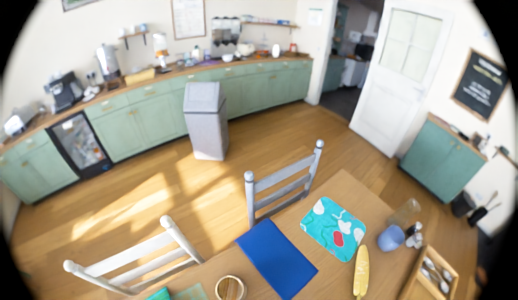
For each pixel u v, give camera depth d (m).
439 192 1.334
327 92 3.801
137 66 1.673
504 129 0.620
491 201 0.836
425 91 1.290
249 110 2.507
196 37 1.891
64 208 1.160
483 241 0.816
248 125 2.454
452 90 1.081
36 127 0.838
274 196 0.686
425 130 1.351
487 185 0.889
